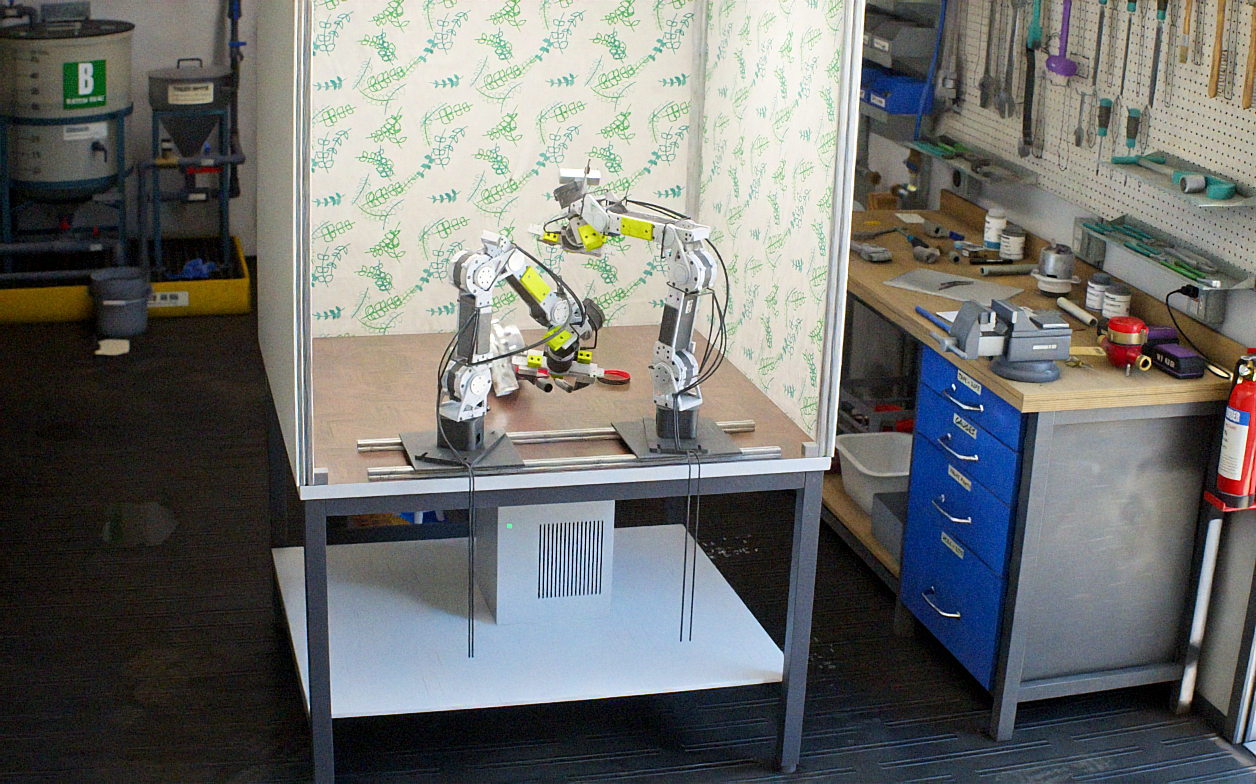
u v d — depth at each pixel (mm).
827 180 3966
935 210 5965
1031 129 5234
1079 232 5000
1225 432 4233
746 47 4433
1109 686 4473
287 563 4705
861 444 5593
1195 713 4566
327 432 4031
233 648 4732
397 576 4666
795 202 4162
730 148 4587
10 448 6054
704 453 3928
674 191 4856
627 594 4628
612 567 4786
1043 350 4228
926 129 6021
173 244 8254
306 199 3544
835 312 3926
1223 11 4220
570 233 4039
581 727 4431
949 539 4613
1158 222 4662
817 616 5099
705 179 4794
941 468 4647
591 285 4873
